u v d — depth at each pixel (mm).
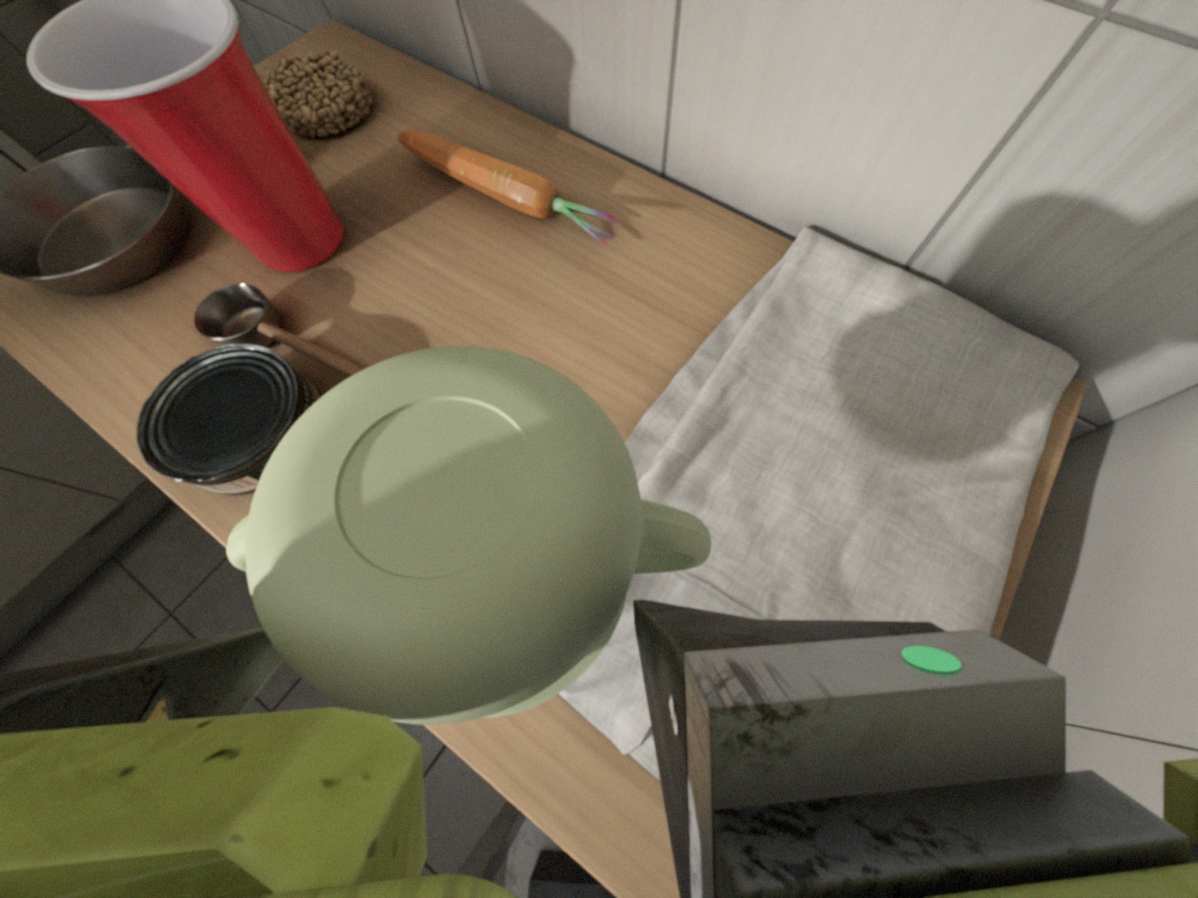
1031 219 268
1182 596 223
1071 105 223
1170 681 207
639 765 230
